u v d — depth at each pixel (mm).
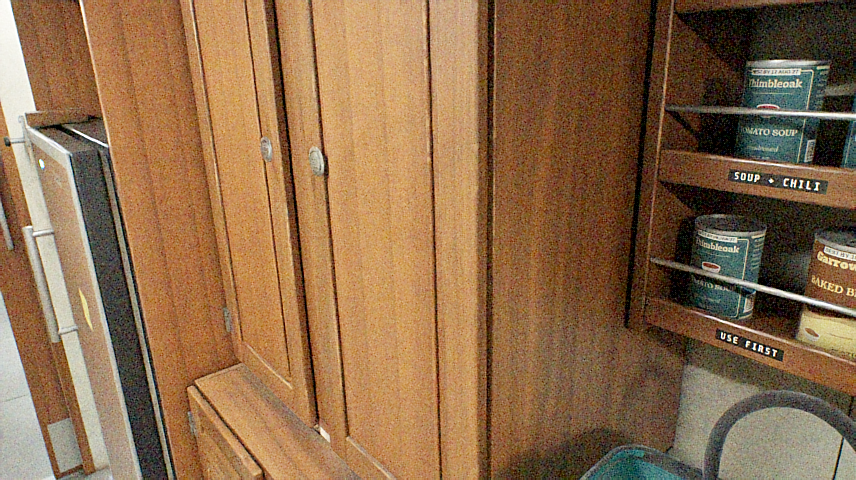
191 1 902
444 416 607
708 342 595
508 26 456
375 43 548
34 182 1856
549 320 584
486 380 548
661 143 591
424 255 562
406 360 633
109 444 1493
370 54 558
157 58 945
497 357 543
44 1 1322
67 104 1395
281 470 853
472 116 464
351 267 684
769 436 753
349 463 813
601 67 544
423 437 641
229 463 988
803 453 724
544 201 535
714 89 637
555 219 552
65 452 2142
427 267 563
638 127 608
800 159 530
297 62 672
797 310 630
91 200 951
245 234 942
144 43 928
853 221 628
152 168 978
